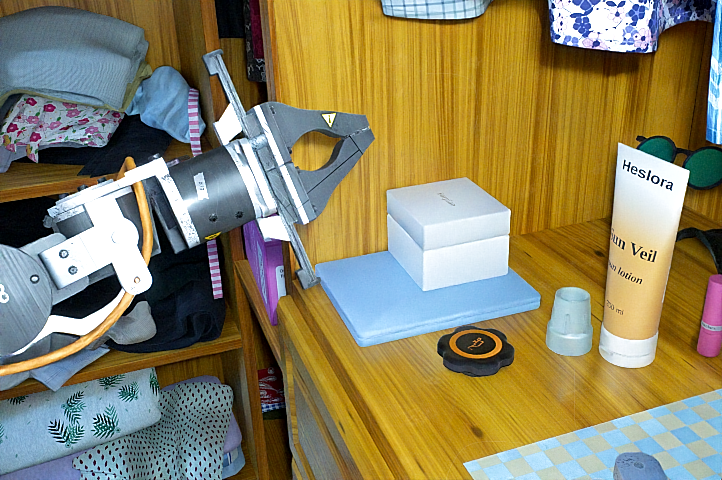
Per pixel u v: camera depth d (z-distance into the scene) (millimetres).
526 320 785
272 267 1114
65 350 473
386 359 732
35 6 1441
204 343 1414
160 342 1394
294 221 542
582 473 585
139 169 507
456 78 853
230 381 1764
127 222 481
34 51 1231
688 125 991
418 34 817
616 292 688
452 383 694
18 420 1358
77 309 1412
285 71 785
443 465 600
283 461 1641
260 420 1510
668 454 600
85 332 483
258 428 1516
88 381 1430
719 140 360
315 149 830
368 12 790
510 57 865
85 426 1355
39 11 1320
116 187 501
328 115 543
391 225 876
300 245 550
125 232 477
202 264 1421
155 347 1396
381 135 849
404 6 699
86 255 469
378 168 864
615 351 703
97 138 1269
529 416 649
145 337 1368
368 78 818
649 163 645
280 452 1667
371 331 748
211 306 1393
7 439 1329
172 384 1792
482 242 812
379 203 883
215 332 1430
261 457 1547
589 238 950
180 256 1422
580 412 651
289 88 793
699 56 954
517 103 892
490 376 702
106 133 1281
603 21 447
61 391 1413
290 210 541
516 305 792
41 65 1217
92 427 1357
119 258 485
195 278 1386
